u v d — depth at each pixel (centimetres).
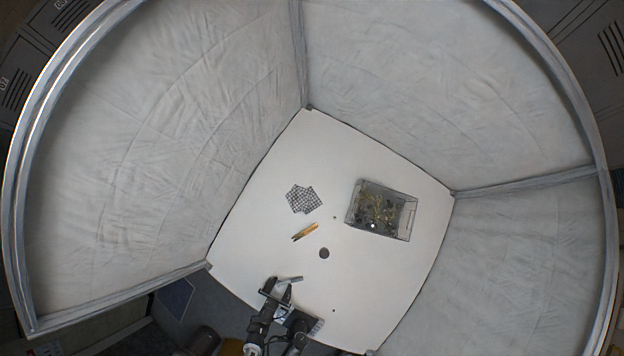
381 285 51.2
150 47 10.0
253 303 49.7
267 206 60.9
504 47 9.4
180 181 29.0
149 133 17.3
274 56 35.7
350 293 50.9
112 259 13.0
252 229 58.4
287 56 40.0
